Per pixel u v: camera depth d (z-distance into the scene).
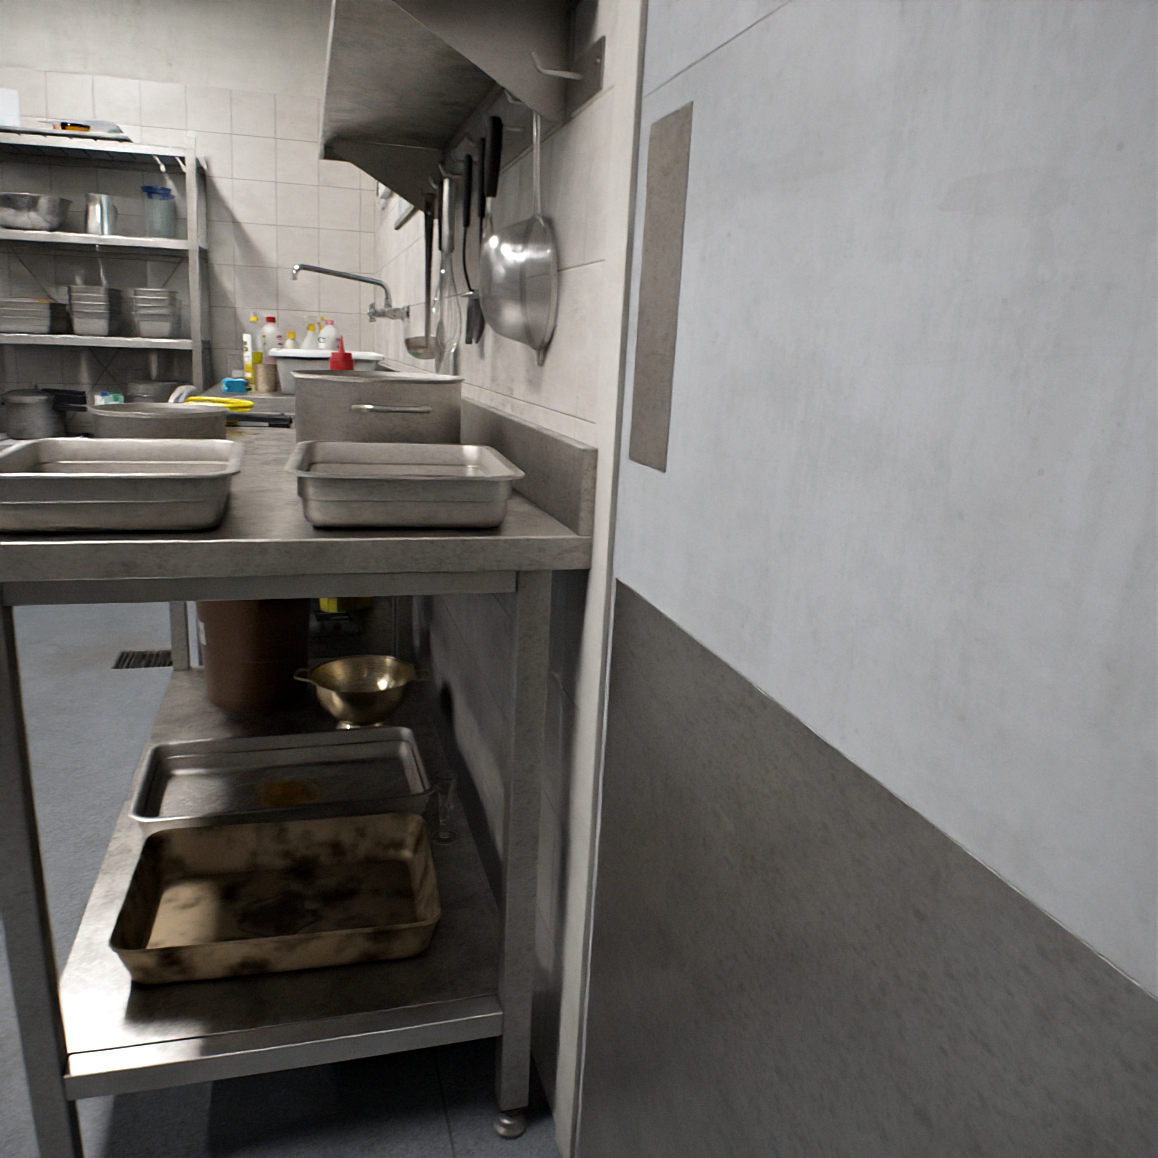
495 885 1.664
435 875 1.373
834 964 0.577
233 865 1.477
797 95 0.598
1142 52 0.347
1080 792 0.389
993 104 0.427
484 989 1.240
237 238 3.872
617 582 0.969
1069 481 0.392
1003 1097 0.432
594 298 1.028
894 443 0.511
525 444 1.258
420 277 2.511
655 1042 0.888
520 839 1.138
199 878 1.447
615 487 0.969
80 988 1.185
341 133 1.938
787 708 0.633
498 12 1.061
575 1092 1.164
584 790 1.086
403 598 2.451
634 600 0.920
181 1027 1.132
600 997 1.059
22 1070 1.306
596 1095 1.082
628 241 0.906
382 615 3.021
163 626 3.335
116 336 3.717
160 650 3.095
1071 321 0.388
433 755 1.938
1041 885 0.411
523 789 1.121
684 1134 0.821
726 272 0.708
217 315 3.926
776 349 0.636
